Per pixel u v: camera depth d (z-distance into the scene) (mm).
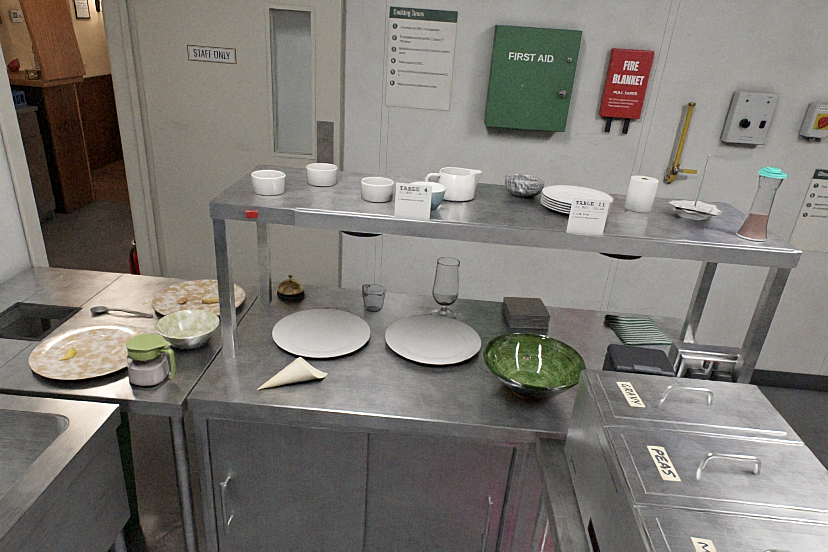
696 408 1040
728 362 1437
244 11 2408
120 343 1543
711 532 783
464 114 2728
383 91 2708
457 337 1653
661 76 2608
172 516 2135
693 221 1416
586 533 1022
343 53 2652
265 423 1377
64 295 1777
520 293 3088
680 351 1443
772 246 1282
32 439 1304
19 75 4668
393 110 2741
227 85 2532
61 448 1185
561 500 1119
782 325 3068
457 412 1346
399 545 1546
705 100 2638
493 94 2566
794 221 2839
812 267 2929
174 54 2490
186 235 2831
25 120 4351
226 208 1305
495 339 1489
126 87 2611
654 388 1089
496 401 1395
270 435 1391
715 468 899
